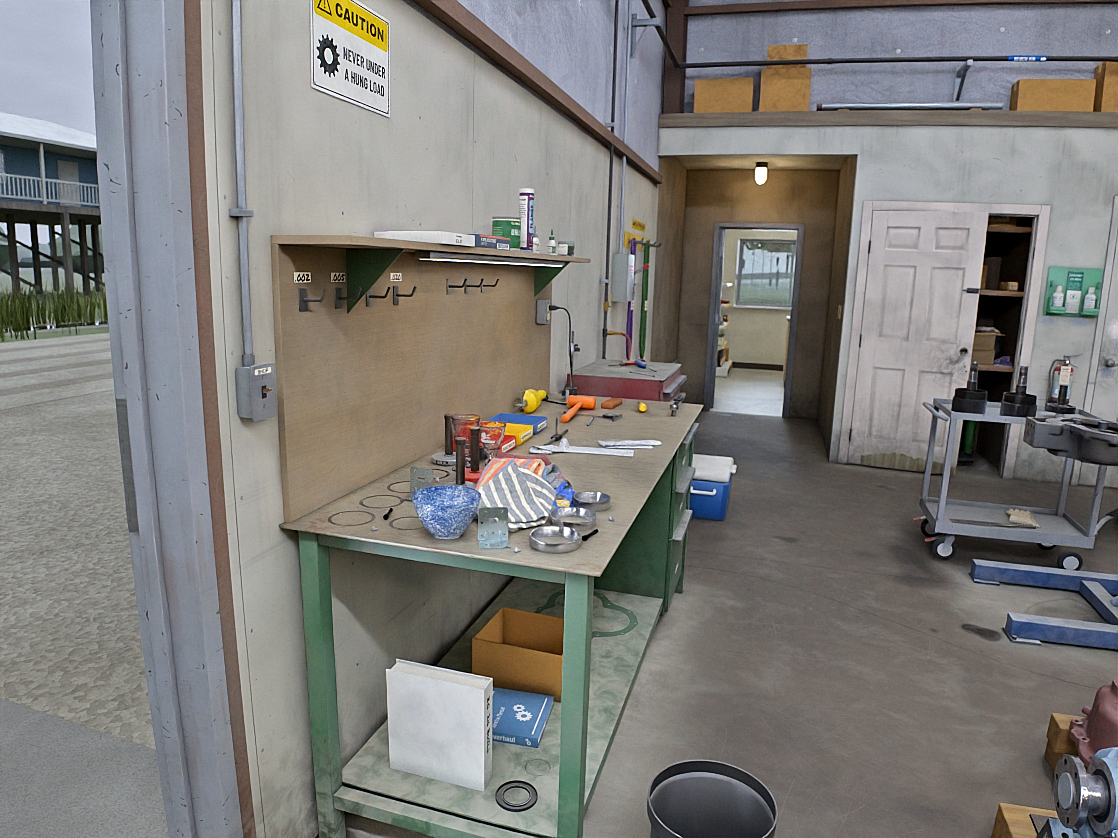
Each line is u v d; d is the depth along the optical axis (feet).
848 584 11.588
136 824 6.068
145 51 3.906
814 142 18.027
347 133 5.697
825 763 7.203
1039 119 16.397
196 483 4.423
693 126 18.757
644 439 8.388
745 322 38.602
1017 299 18.435
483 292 8.473
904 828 6.293
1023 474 17.986
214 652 4.679
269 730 5.357
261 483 5.079
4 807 6.121
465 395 8.250
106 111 3.996
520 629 8.084
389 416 6.630
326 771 5.750
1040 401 17.566
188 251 4.198
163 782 4.984
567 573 4.779
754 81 19.004
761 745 7.491
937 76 17.721
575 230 12.228
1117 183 16.198
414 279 6.861
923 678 8.804
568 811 5.132
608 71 13.773
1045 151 16.534
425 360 7.226
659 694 8.411
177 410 4.294
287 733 5.579
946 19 17.402
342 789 5.876
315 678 5.593
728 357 38.515
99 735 7.236
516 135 9.235
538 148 10.086
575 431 8.710
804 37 18.490
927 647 9.574
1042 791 6.733
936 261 17.496
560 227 11.396
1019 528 12.442
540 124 10.079
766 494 16.382
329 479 5.785
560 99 10.321
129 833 5.959
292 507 5.347
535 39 9.610
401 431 6.873
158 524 4.501
